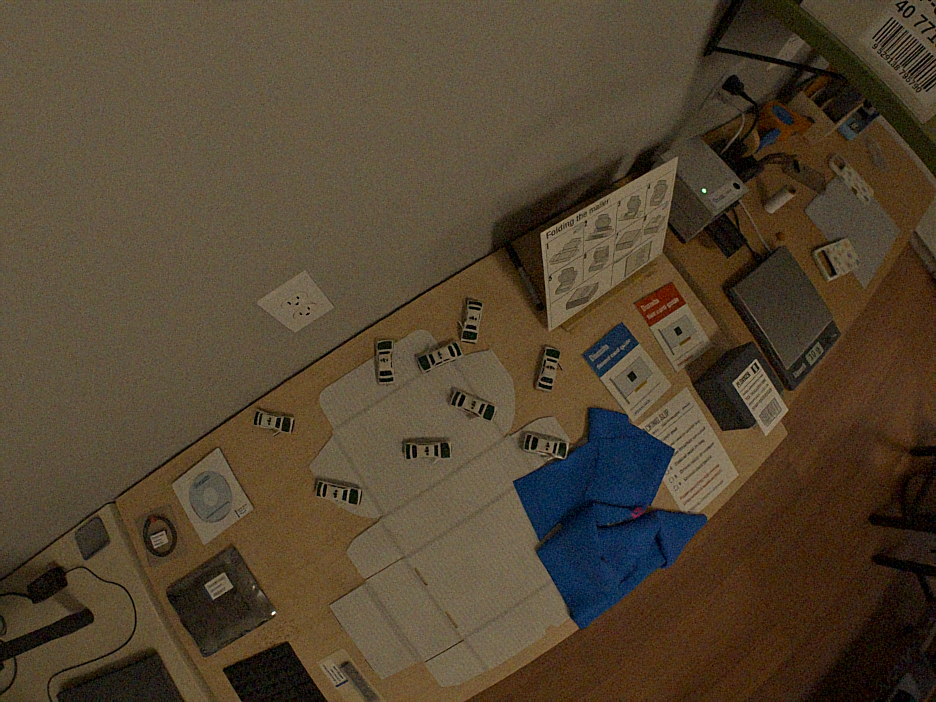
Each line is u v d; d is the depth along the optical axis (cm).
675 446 59.9
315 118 25.2
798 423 133.4
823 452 129.8
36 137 13.6
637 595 119.1
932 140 22.4
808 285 64.4
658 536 54.6
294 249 37.3
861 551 117.3
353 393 62.5
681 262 68.9
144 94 16.1
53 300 22.0
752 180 74.6
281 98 22.1
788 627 111.5
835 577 115.4
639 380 62.5
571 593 53.8
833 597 113.1
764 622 113.0
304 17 17.9
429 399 62.2
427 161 37.5
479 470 59.4
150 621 52.0
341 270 46.3
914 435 129.5
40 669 47.4
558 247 50.9
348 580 55.2
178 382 43.3
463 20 23.9
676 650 112.6
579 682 111.1
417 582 54.9
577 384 62.9
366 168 33.4
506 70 31.1
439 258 60.0
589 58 34.9
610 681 110.7
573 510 56.7
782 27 47.9
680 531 55.5
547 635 52.6
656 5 31.1
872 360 139.9
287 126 24.4
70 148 15.4
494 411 60.2
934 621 85.4
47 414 30.3
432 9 21.8
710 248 69.6
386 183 37.0
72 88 13.1
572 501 57.3
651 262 66.9
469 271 68.1
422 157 36.5
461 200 48.3
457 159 40.0
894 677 81.4
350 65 22.8
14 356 22.5
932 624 85.2
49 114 13.2
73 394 31.2
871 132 82.6
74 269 21.5
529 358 64.1
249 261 34.4
